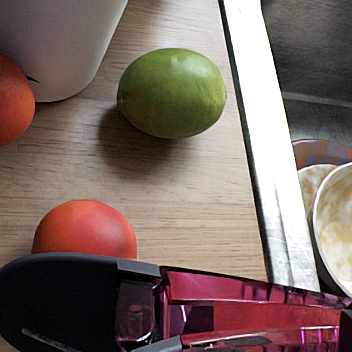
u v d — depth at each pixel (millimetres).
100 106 354
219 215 354
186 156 363
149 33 393
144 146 354
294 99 654
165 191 347
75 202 281
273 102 406
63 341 142
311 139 610
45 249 265
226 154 375
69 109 345
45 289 138
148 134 359
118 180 338
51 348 144
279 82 629
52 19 264
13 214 306
